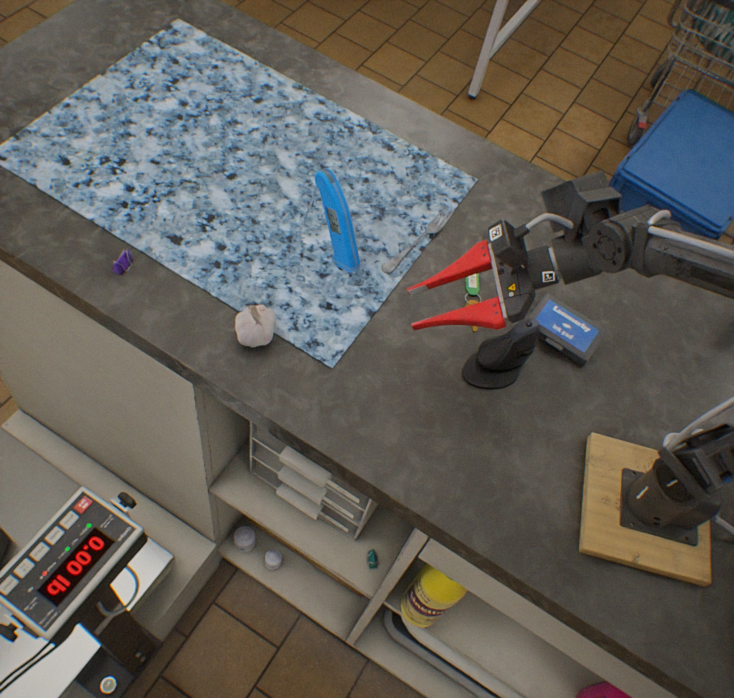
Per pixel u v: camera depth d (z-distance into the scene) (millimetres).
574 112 3010
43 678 1416
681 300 1137
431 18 3216
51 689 1408
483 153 1251
